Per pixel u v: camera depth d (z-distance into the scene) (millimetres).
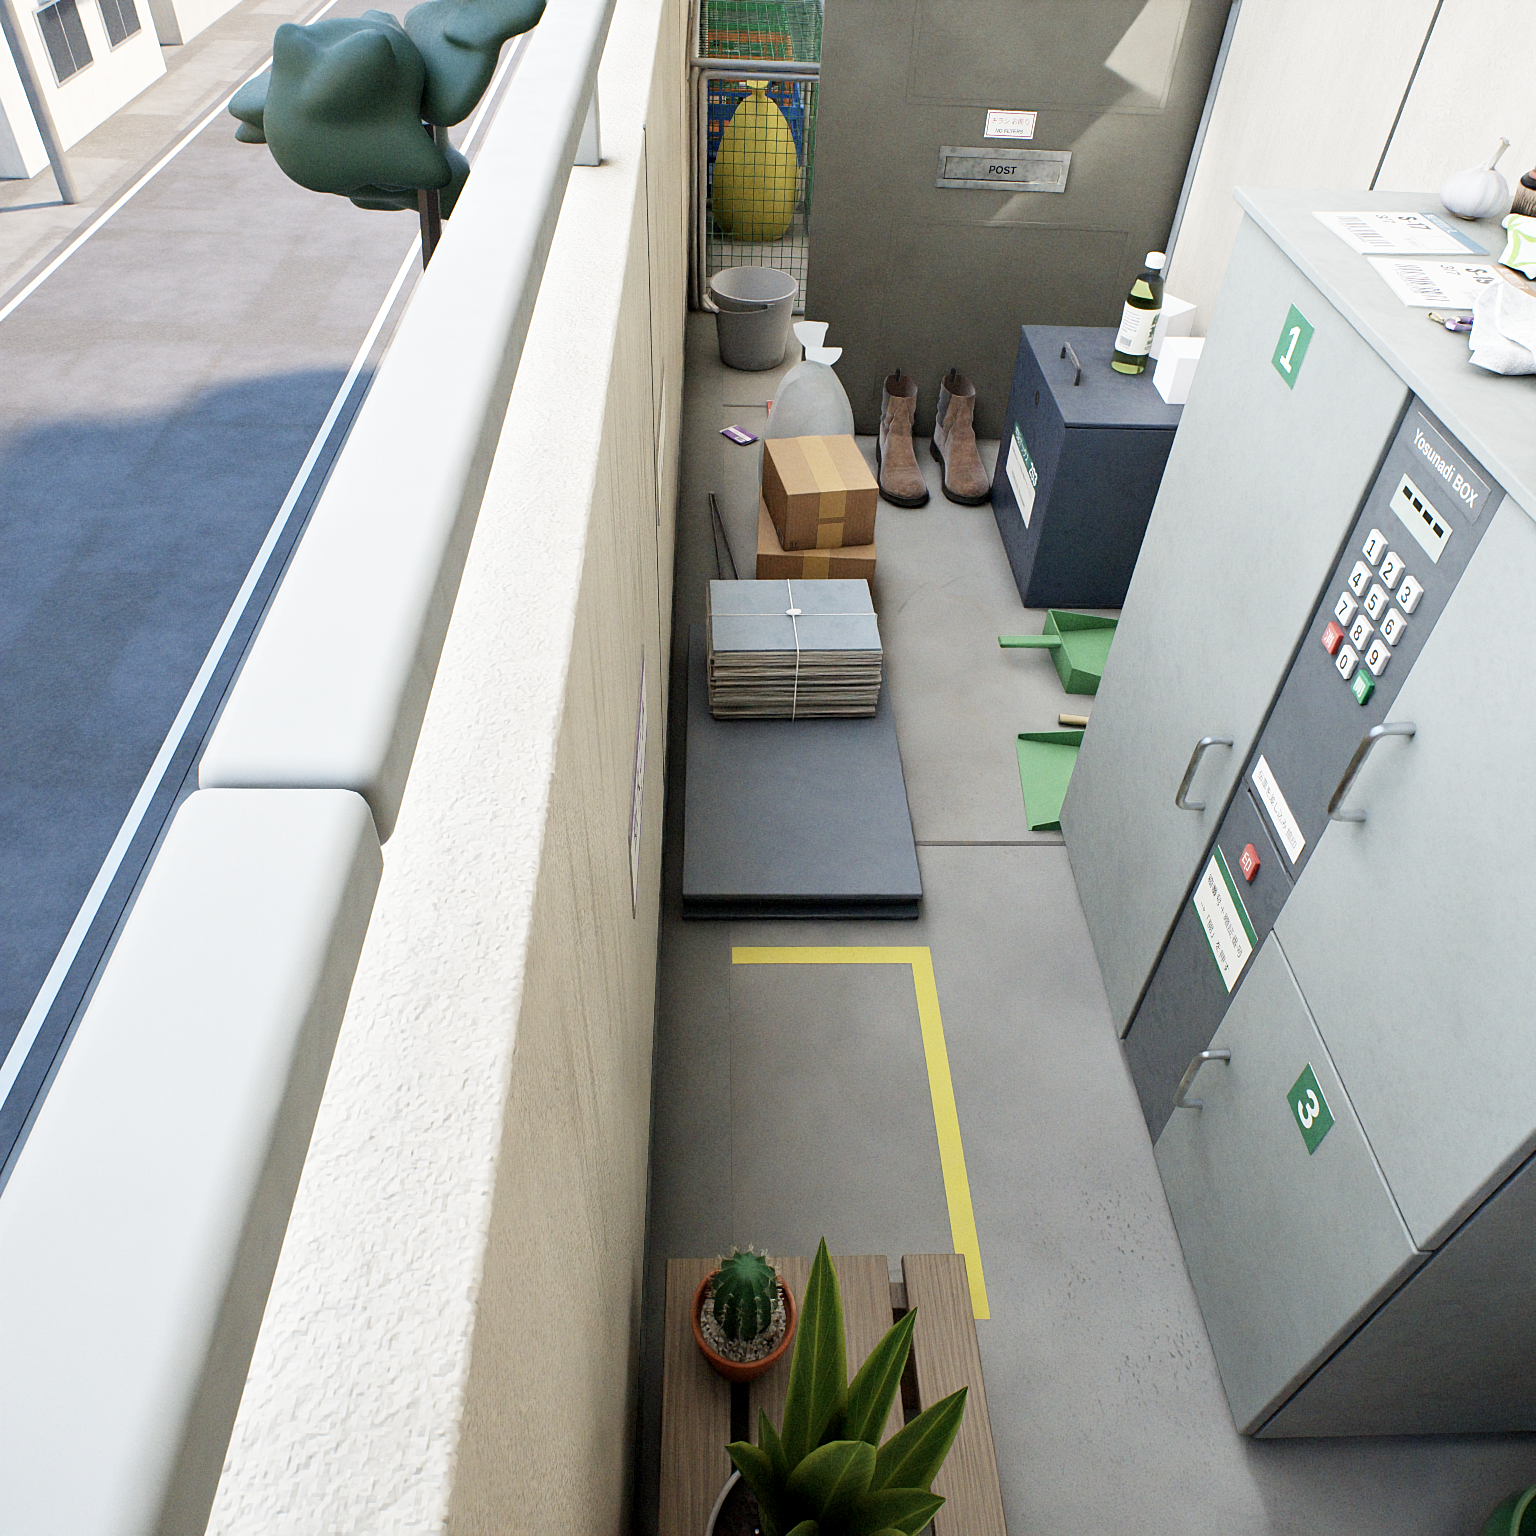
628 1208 1019
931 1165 1503
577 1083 603
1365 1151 995
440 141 12163
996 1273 1407
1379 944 974
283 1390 320
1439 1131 896
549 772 500
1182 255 2497
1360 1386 1131
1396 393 951
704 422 2904
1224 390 1277
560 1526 543
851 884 1758
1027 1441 1275
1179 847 1382
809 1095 1568
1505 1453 1288
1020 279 2628
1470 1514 1244
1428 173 1643
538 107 767
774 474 2149
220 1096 246
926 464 2803
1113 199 2513
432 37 10296
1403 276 1057
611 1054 822
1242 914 1226
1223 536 1274
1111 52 2321
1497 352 905
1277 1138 1146
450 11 10307
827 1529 770
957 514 2646
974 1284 1395
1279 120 2075
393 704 343
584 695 625
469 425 461
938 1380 1039
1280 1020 1140
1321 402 1070
